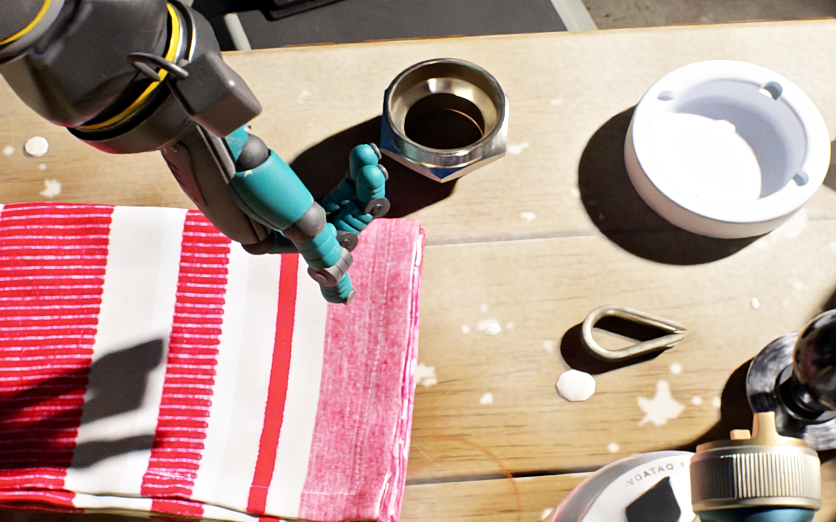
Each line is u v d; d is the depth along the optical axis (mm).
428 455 598
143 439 589
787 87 647
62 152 659
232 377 601
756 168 652
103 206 630
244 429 593
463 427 603
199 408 594
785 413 594
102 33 414
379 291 608
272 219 496
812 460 346
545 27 1381
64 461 581
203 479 577
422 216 646
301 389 600
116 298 615
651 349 616
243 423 594
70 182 652
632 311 615
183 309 613
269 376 602
